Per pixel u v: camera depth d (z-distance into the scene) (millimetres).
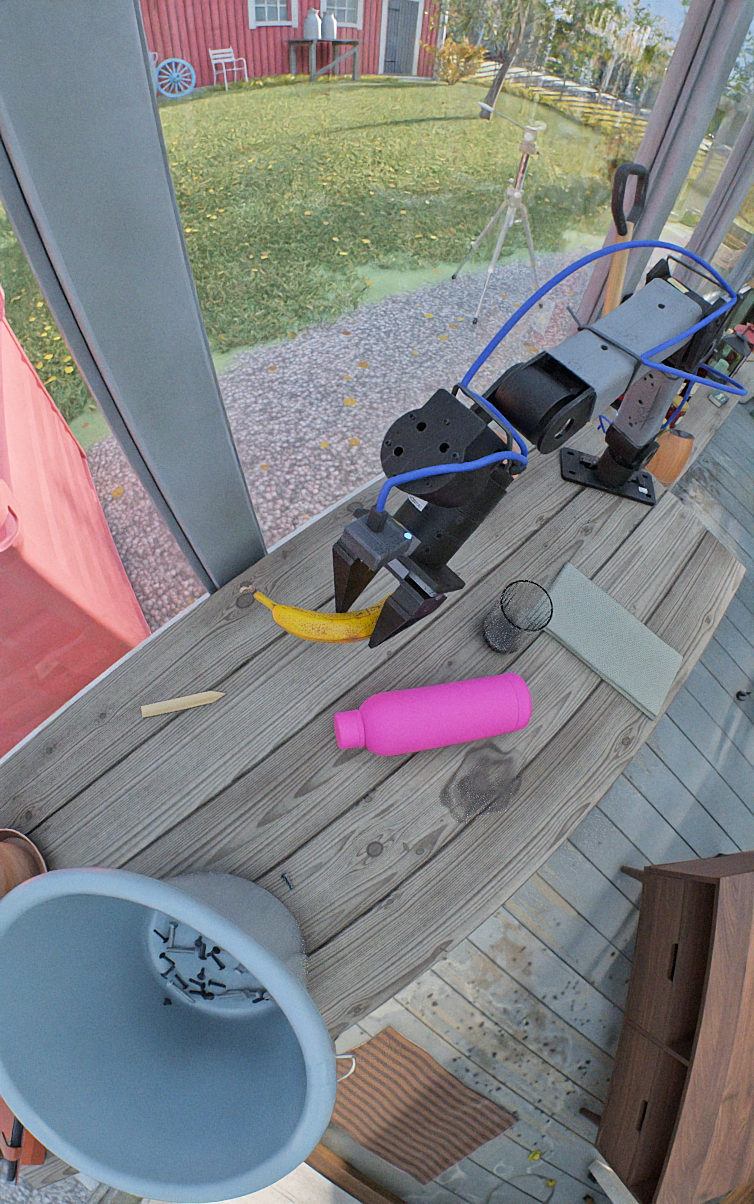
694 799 1255
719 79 331
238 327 2079
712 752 1327
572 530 684
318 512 1639
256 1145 164
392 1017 952
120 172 174
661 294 308
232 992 381
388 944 432
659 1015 699
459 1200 612
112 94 129
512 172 3869
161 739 519
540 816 505
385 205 2988
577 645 592
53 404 1411
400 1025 940
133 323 273
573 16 2843
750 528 1784
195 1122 193
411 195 3132
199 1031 330
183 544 570
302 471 1716
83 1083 186
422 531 363
